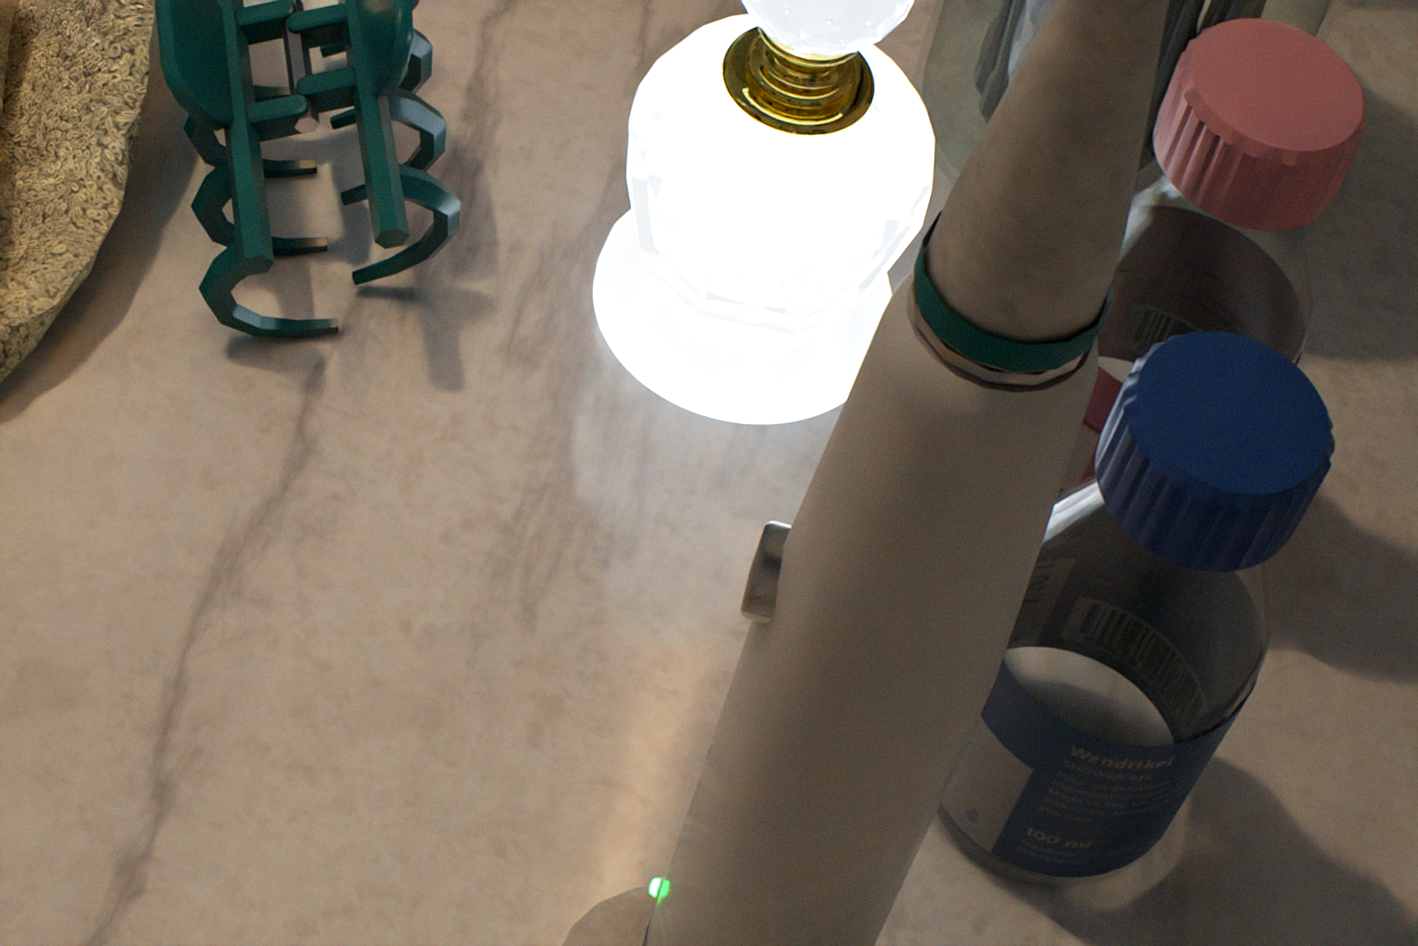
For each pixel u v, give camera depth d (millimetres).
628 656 440
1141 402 344
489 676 437
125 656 437
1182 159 384
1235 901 417
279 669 436
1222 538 343
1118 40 208
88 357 471
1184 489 339
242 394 467
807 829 301
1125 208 225
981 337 234
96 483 456
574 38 518
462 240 488
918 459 248
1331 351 481
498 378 471
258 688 434
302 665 437
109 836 419
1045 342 234
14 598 442
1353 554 456
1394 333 484
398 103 466
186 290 480
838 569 267
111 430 462
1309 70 380
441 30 518
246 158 457
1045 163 219
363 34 466
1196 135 379
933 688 275
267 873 416
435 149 476
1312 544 457
